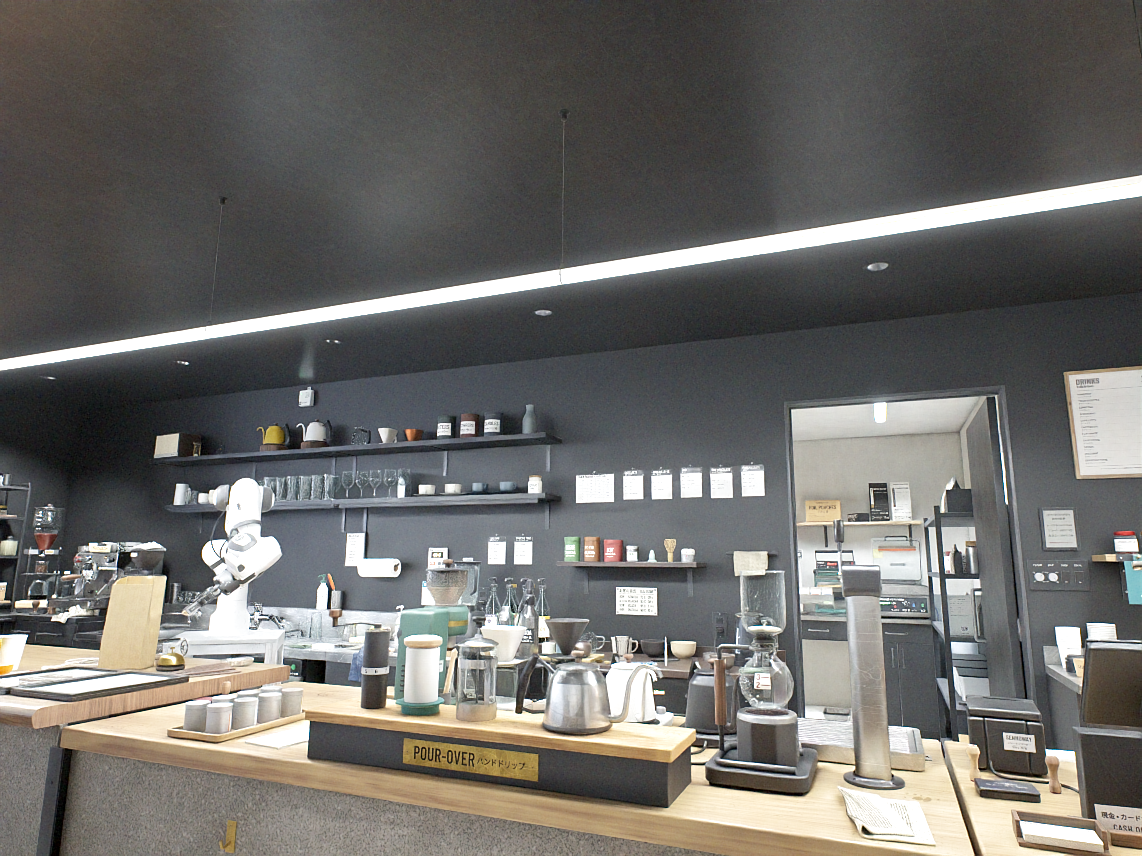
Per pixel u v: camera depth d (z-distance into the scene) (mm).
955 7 1466
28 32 1556
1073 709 2472
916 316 3289
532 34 1550
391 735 1368
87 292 3074
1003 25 1514
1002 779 1322
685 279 2881
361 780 1342
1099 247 2563
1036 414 3044
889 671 5488
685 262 1613
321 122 1868
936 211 1419
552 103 1783
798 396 3439
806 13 1485
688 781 1271
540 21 1513
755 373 3538
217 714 1576
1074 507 2920
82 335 3667
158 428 5133
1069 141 1925
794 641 3262
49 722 1660
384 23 1522
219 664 2236
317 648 3589
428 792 1285
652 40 1565
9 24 1533
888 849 1000
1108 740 1093
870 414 5439
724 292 3016
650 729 1301
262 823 1448
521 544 3870
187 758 1513
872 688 1303
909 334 3293
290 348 3863
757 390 3520
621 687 1648
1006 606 3080
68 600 4548
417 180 2149
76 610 4351
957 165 2045
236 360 4104
